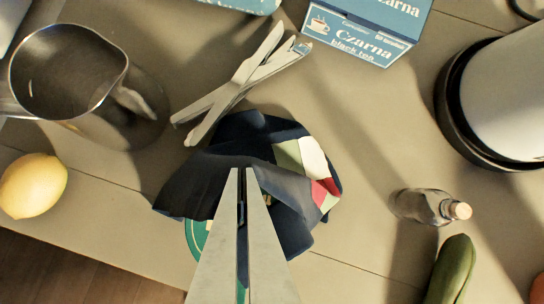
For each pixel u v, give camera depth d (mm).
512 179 359
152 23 375
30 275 1148
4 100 402
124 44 369
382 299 331
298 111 363
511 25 393
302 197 249
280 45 376
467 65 342
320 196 304
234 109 360
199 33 375
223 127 342
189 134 347
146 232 333
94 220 333
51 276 1150
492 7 396
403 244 341
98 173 342
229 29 377
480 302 334
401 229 344
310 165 344
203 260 115
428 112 369
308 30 365
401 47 321
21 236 1170
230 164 209
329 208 320
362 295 331
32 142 345
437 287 308
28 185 283
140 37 371
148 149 349
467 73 334
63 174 309
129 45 369
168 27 375
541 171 362
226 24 378
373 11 308
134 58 366
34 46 239
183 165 306
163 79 363
